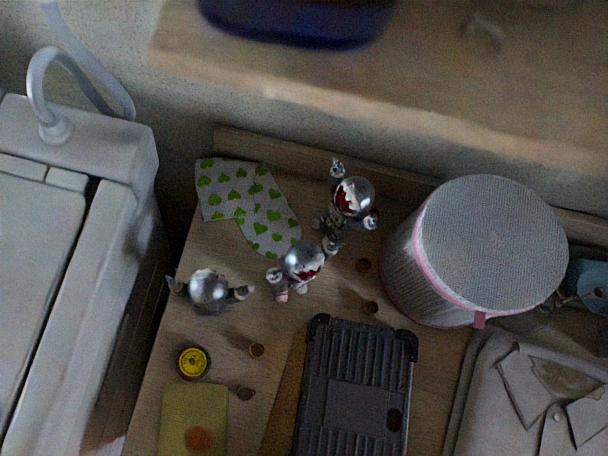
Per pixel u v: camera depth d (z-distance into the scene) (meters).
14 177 0.500
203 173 0.658
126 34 0.501
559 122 0.225
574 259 0.619
